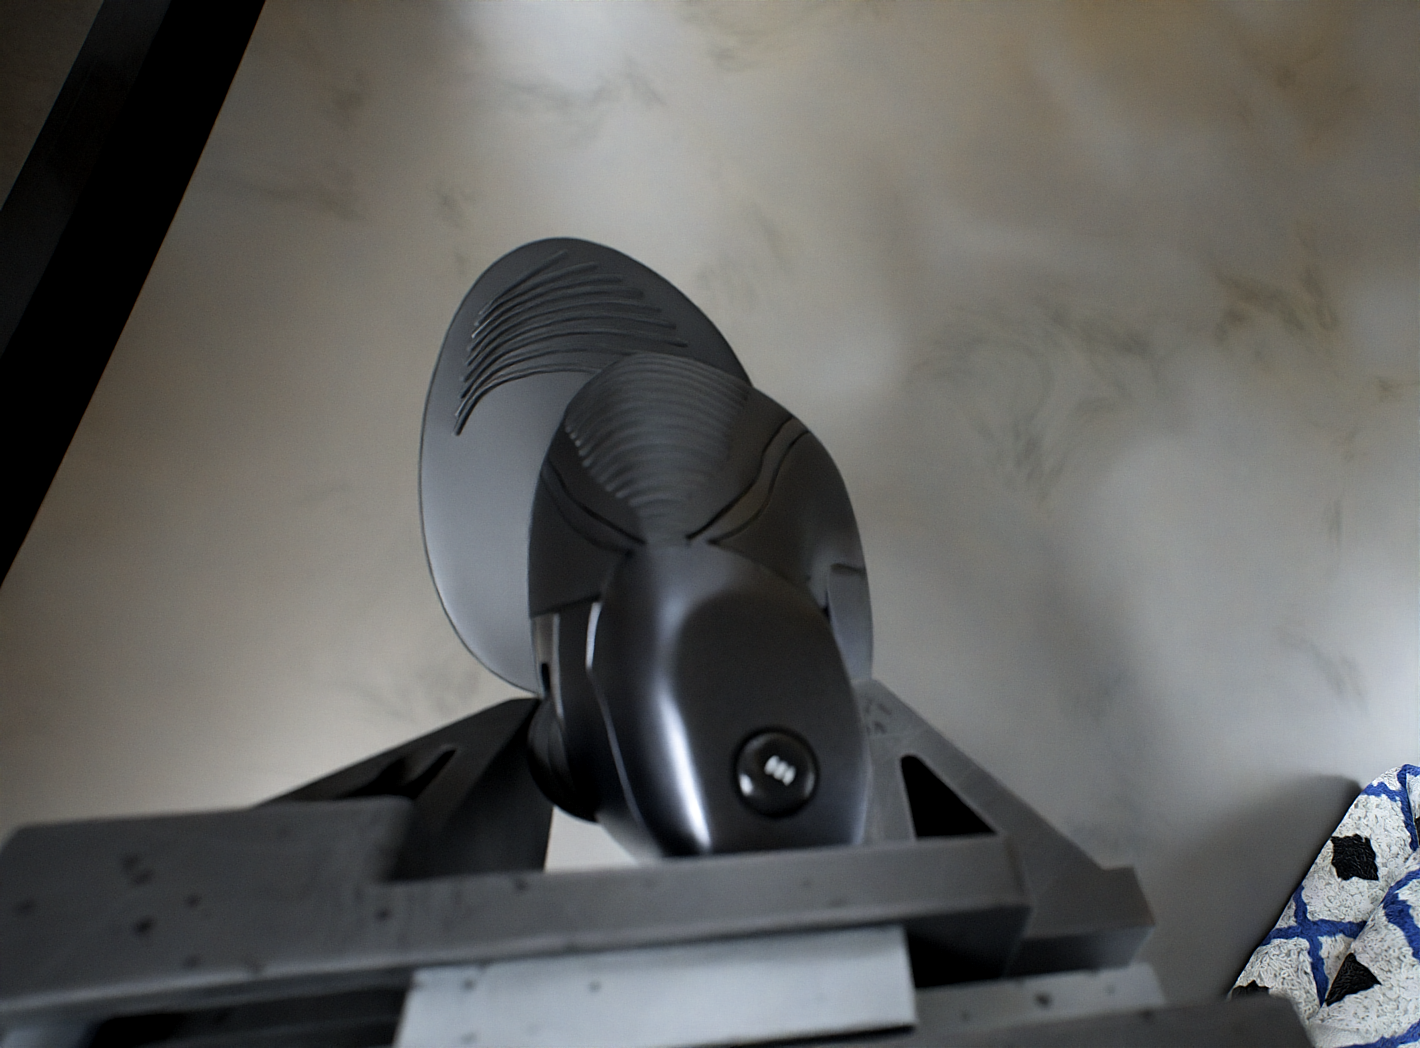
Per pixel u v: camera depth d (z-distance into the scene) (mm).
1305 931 242
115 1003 61
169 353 211
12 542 241
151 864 67
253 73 231
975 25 302
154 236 267
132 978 61
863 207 273
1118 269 294
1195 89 323
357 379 221
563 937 65
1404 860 254
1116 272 294
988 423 267
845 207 271
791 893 69
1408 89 355
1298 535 289
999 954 77
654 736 78
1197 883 251
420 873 75
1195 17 332
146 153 258
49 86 214
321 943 63
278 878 67
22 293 214
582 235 245
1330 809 269
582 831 211
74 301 243
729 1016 64
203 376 211
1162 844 251
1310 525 292
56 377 243
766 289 257
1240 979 241
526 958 65
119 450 203
